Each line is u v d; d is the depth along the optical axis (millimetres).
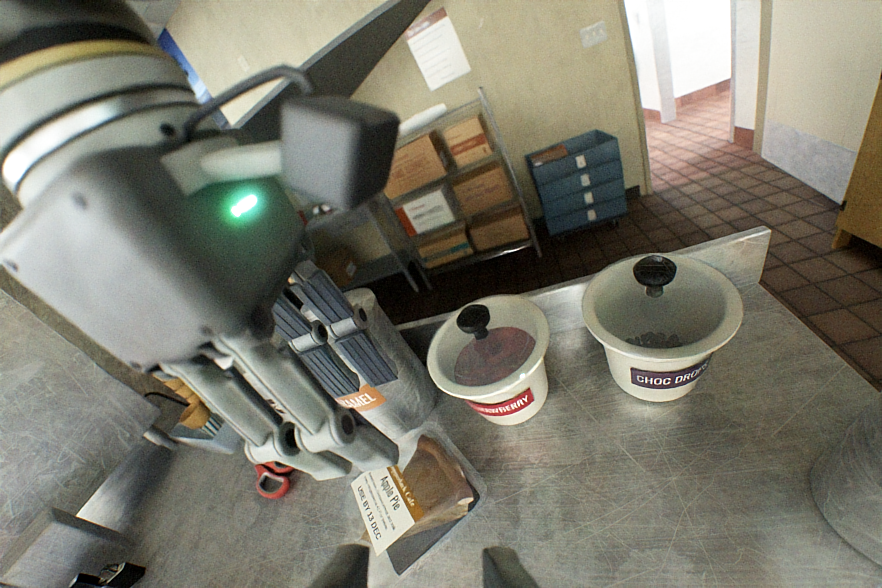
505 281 2016
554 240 2117
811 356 181
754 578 118
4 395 374
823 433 146
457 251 2240
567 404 272
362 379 279
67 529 295
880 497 86
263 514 319
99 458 472
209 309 68
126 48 55
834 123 996
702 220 1497
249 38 1771
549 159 1849
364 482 241
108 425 504
